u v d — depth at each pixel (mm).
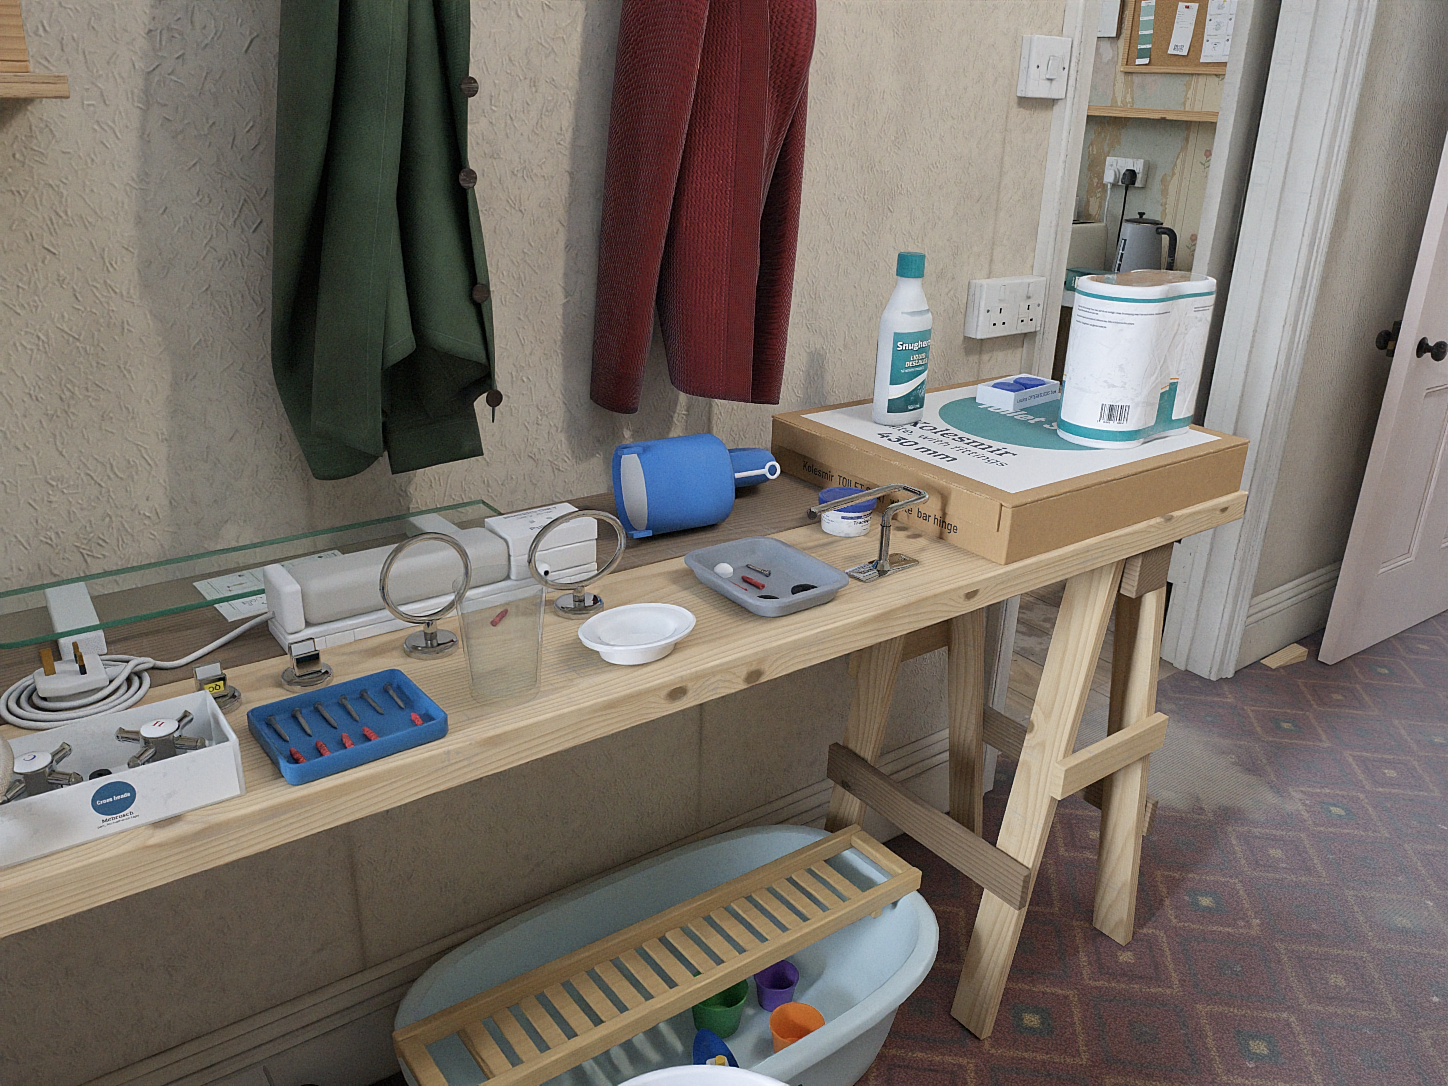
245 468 1183
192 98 1042
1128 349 1378
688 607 1124
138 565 1149
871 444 1415
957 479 1298
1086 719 2519
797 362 1599
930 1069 1592
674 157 1219
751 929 1777
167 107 1032
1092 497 1313
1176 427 1488
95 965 1256
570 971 1434
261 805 795
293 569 1021
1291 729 2505
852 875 1704
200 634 1033
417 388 1163
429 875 1500
